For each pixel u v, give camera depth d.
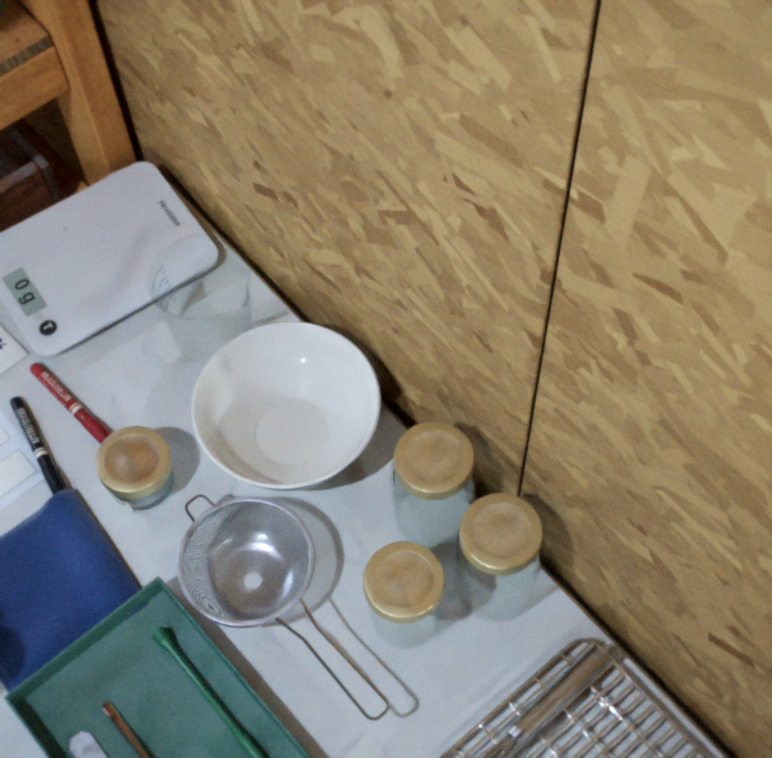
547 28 0.690
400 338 1.172
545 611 1.179
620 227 0.753
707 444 0.829
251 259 1.400
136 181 1.405
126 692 1.146
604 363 0.876
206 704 1.139
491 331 0.997
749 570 0.891
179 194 1.421
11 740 1.131
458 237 0.941
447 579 1.196
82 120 1.413
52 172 1.496
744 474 0.814
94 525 1.216
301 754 1.115
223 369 1.246
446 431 1.126
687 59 0.613
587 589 1.180
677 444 0.863
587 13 0.654
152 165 1.415
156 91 1.307
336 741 1.125
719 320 0.729
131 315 1.343
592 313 0.846
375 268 1.115
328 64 0.939
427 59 0.816
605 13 0.642
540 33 0.698
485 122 0.806
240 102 1.133
